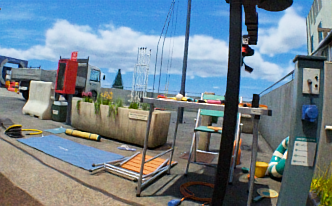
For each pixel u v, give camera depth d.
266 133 4.043
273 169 1.713
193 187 1.532
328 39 5.665
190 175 1.808
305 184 0.834
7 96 8.650
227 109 0.548
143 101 1.296
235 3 0.553
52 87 4.022
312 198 0.963
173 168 1.979
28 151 1.816
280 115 2.829
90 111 3.128
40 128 2.994
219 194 0.536
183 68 6.297
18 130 2.236
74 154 1.991
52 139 2.386
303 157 0.855
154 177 1.589
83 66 10.453
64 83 3.558
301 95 0.887
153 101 1.265
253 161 1.019
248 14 0.695
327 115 1.214
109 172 1.679
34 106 4.072
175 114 10.026
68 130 2.859
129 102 16.370
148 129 1.292
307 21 11.281
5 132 2.251
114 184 1.446
